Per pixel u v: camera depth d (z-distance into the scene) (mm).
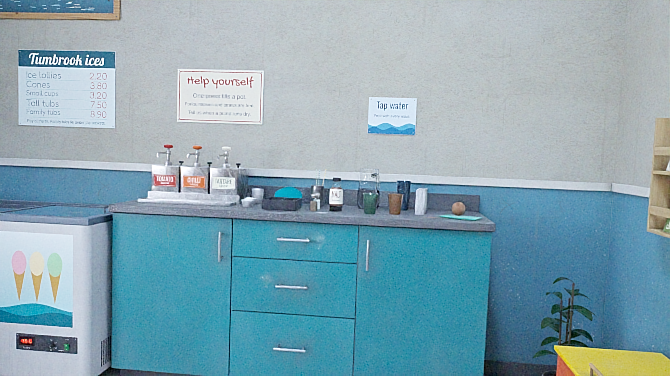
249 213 2579
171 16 3117
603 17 2863
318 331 2603
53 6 3175
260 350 2642
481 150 2978
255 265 2615
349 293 2574
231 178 2891
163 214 2628
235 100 3103
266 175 3105
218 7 3084
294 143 3089
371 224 2519
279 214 2564
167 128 3165
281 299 2613
